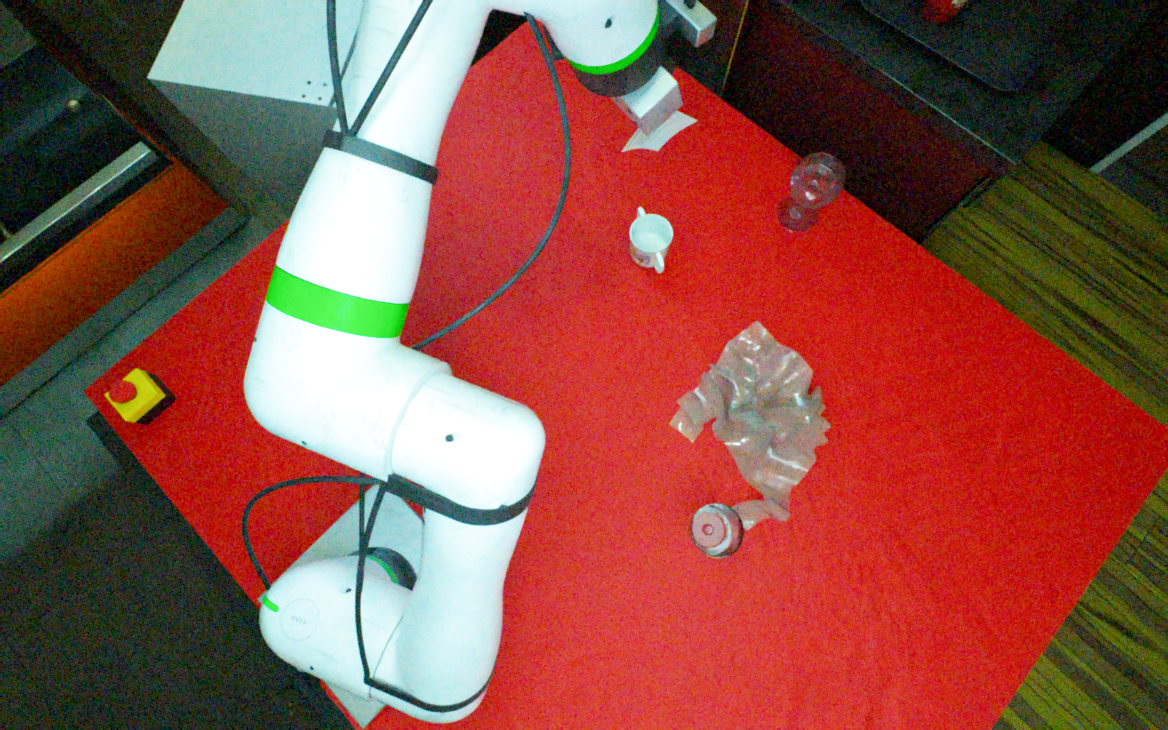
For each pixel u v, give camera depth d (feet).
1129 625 5.542
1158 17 5.481
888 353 3.629
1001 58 3.443
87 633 5.696
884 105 3.620
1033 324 6.400
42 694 5.554
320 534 3.388
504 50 4.341
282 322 1.710
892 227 3.872
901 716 3.072
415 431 1.706
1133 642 5.500
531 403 3.583
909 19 3.536
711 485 3.424
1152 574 5.664
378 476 1.773
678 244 3.867
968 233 6.722
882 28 3.537
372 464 1.730
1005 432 3.479
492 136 4.131
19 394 6.289
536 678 3.155
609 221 3.924
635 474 3.450
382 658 2.424
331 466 3.498
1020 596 3.224
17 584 5.837
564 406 3.574
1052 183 6.883
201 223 6.418
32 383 6.314
